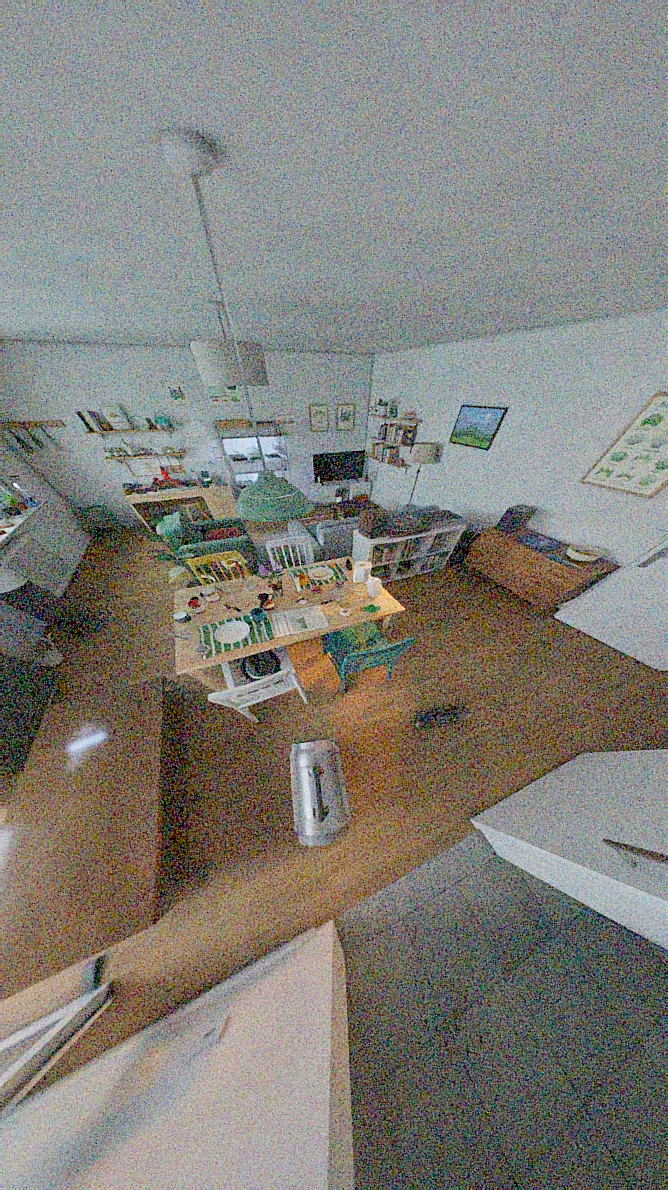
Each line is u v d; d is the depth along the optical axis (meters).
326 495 4.623
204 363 1.469
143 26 0.316
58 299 1.312
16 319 1.705
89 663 2.102
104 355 2.703
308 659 2.130
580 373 1.828
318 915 1.101
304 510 1.067
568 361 1.858
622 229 0.729
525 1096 0.820
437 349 2.685
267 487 0.995
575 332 1.773
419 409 3.185
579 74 0.365
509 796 1.408
